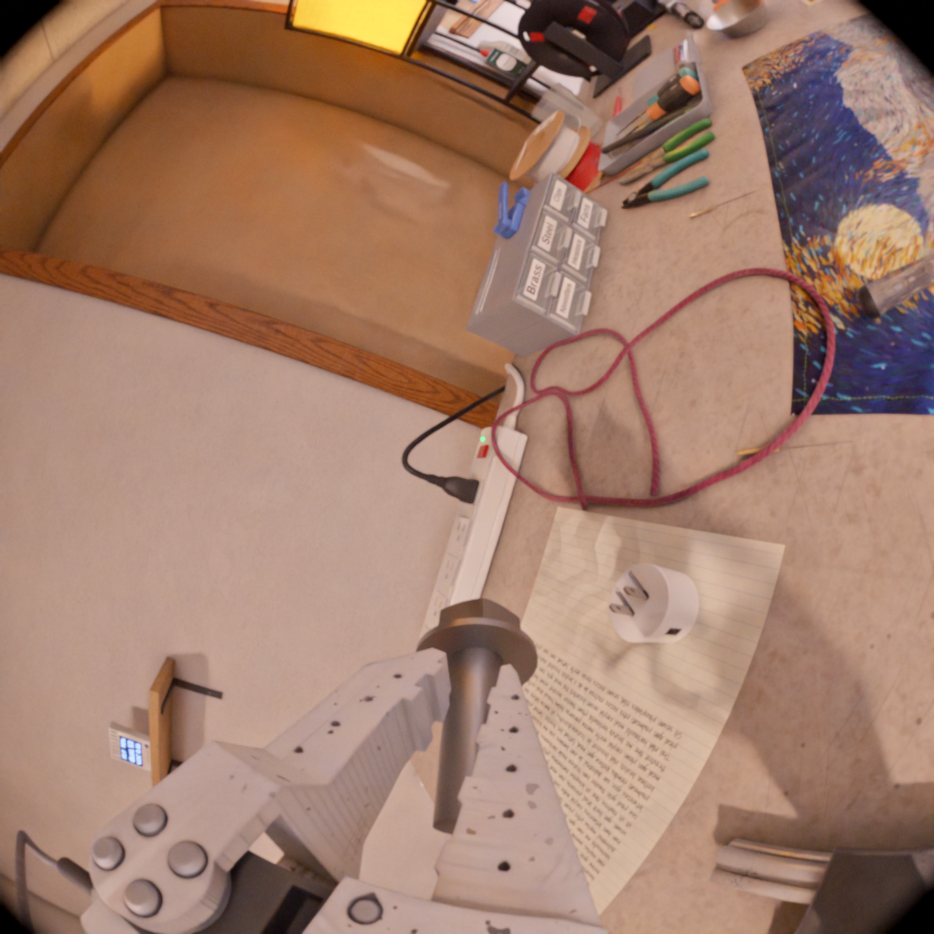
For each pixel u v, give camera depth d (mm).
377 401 728
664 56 338
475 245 1155
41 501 480
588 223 407
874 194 112
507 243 441
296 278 967
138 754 483
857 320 138
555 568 336
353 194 1000
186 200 809
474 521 420
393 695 80
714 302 245
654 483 260
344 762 59
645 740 198
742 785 131
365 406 720
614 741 217
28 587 462
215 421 620
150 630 577
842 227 141
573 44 413
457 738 84
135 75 522
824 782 94
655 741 191
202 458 614
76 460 512
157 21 387
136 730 550
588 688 256
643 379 302
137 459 565
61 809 421
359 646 734
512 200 1197
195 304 577
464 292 1150
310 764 58
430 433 443
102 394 528
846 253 141
